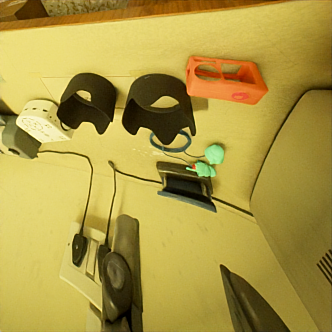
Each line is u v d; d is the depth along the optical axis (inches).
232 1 9.23
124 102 15.63
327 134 9.87
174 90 11.51
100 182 27.98
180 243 22.31
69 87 13.86
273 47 9.65
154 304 20.97
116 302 3.74
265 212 16.91
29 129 19.26
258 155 15.31
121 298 3.77
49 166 31.68
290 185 12.93
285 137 12.10
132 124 13.64
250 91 9.29
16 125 21.33
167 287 21.20
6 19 41.47
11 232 26.95
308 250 13.96
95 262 22.13
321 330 16.87
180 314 20.60
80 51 13.25
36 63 15.45
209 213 23.24
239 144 15.12
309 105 10.27
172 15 9.94
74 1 45.55
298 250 14.88
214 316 20.42
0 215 28.67
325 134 9.95
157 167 20.31
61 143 24.79
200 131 15.42
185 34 10.35
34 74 16.46
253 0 8.88
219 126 14.41
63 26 12.29
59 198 27.92
